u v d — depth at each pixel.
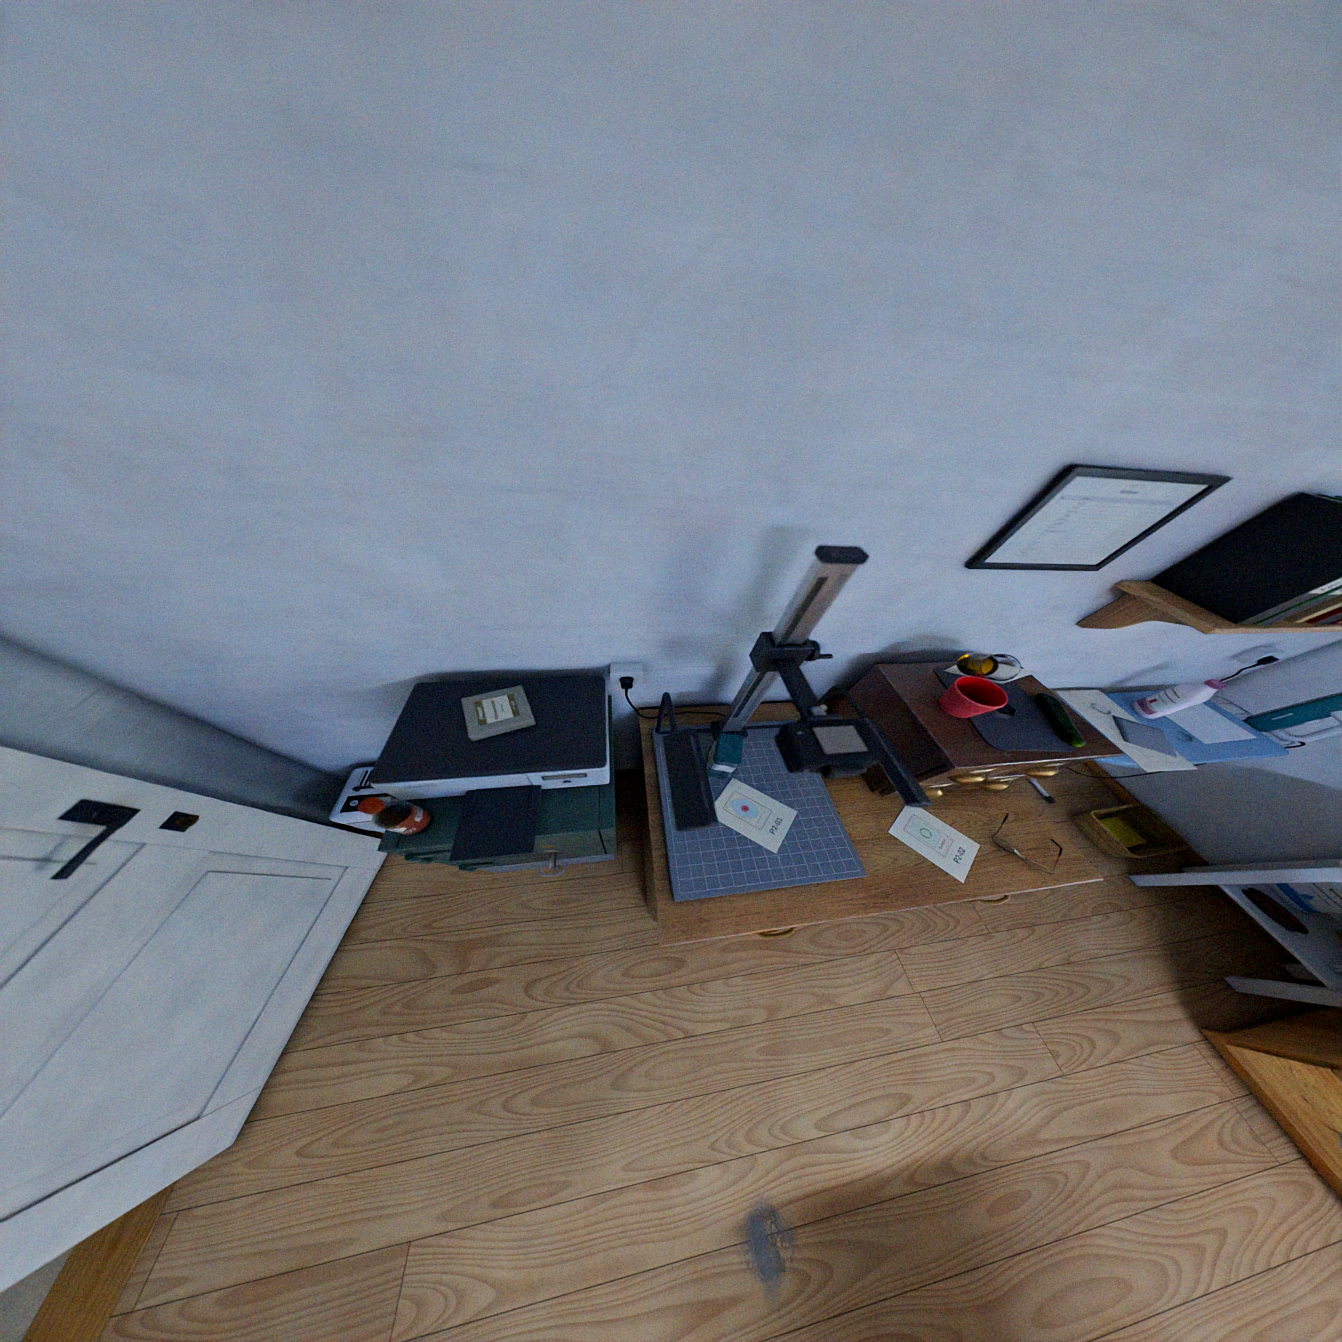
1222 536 0.810
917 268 0.389
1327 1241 1.011
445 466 0.508
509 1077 1.091
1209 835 1.718
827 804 0.996
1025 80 0.301
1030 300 0.423
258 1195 0.915
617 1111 1.063
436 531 0.591
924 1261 0.933
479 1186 0.953
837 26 0.273
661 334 0.413
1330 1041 1.153
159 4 0.242
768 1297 0.879
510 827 0.756
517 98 0.283
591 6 0.257
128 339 0.371
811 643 0.733
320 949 1.190
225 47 0.256
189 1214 0.889
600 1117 1.052
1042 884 0.913
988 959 1.414
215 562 0.595
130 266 0.332
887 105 0.304
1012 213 0.363
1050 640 1.138
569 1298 0.856
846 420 0.513
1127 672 1.435
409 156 0.300
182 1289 0.823
